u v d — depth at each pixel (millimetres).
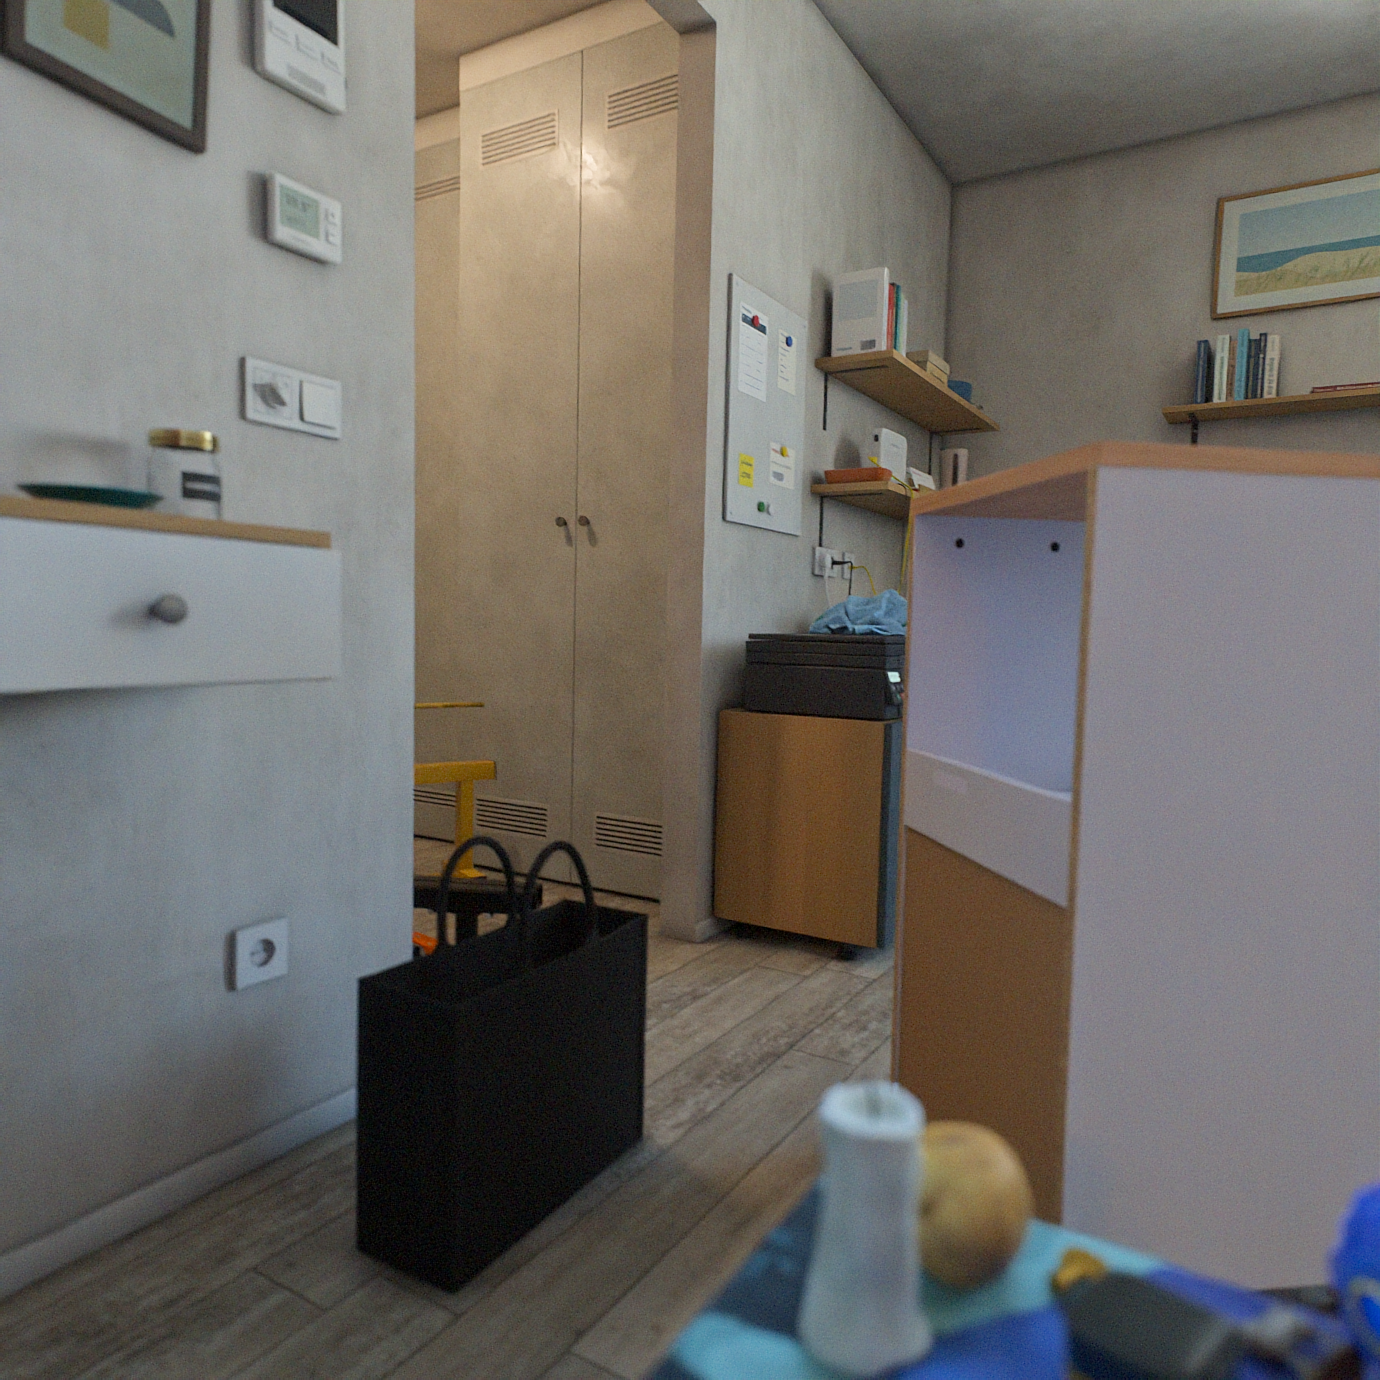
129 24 1156
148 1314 1101
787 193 2606
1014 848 1147
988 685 1481
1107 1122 1045
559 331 2822
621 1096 1429
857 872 2255
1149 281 3408
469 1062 1140
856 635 2386
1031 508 1343
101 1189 1219
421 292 3366
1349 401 3032
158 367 1220
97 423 1163
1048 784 1509
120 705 1202
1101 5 2666
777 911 2365
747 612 2547
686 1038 1851
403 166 1524
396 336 1529
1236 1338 424
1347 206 3107
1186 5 2662
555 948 1514
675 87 2589
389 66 1493
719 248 2329
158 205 1211
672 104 2596
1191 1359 403
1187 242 3344
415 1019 1143
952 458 3525
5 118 1070
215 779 1312
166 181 1218
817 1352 458
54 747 1142
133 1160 1250
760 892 2387
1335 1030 1084
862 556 3189
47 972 1150
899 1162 450
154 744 1240
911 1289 458
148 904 1246
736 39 2342
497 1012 1178
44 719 1131
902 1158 451
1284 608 1038
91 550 903
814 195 2743
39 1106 1152
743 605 2526
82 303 1143
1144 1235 1062
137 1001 1241
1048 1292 515
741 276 2424
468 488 3029
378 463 1512
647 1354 1053
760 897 2387
